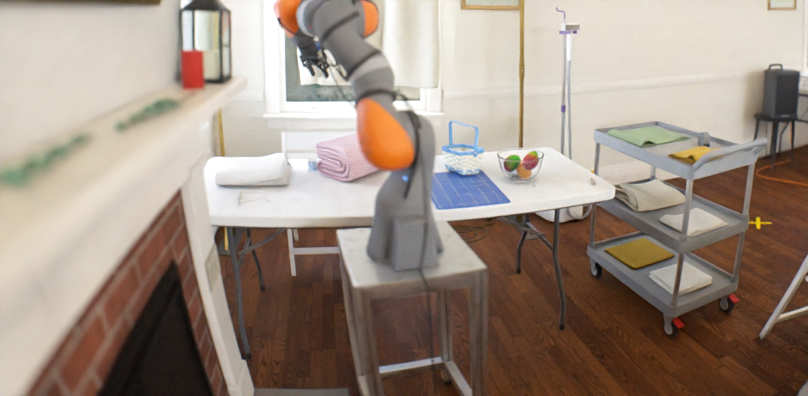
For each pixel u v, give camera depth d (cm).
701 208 222.0
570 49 337.9
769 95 413.1
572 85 383.1
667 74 412.1
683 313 183.6
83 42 69.0
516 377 163.6
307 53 184.9
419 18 310.9
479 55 362.7
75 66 65.5
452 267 128.7
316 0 163.6
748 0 443.5
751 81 444.0
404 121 133.9
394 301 221.5
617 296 226.1
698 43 423.0
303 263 251.4
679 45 416.4
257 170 189.7
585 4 389.0
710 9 427.9
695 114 421.7
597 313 211.1
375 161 128.1
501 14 368.3
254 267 236.8
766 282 217.3
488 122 363.8
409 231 125.9
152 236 90.5
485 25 364.5
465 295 231.7
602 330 195.7
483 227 320.6
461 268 128.2
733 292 214.0
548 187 204.9
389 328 196.4
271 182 188.0
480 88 362.0
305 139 267.2
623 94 398.5
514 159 215.5
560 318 199.2
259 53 315.8
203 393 95.8
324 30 143.9
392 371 149.3
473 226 324.1
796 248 248.8
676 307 181.9
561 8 382.7
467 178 216.2
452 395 151.2
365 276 119.9
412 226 126.4
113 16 82.5
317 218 163.2
